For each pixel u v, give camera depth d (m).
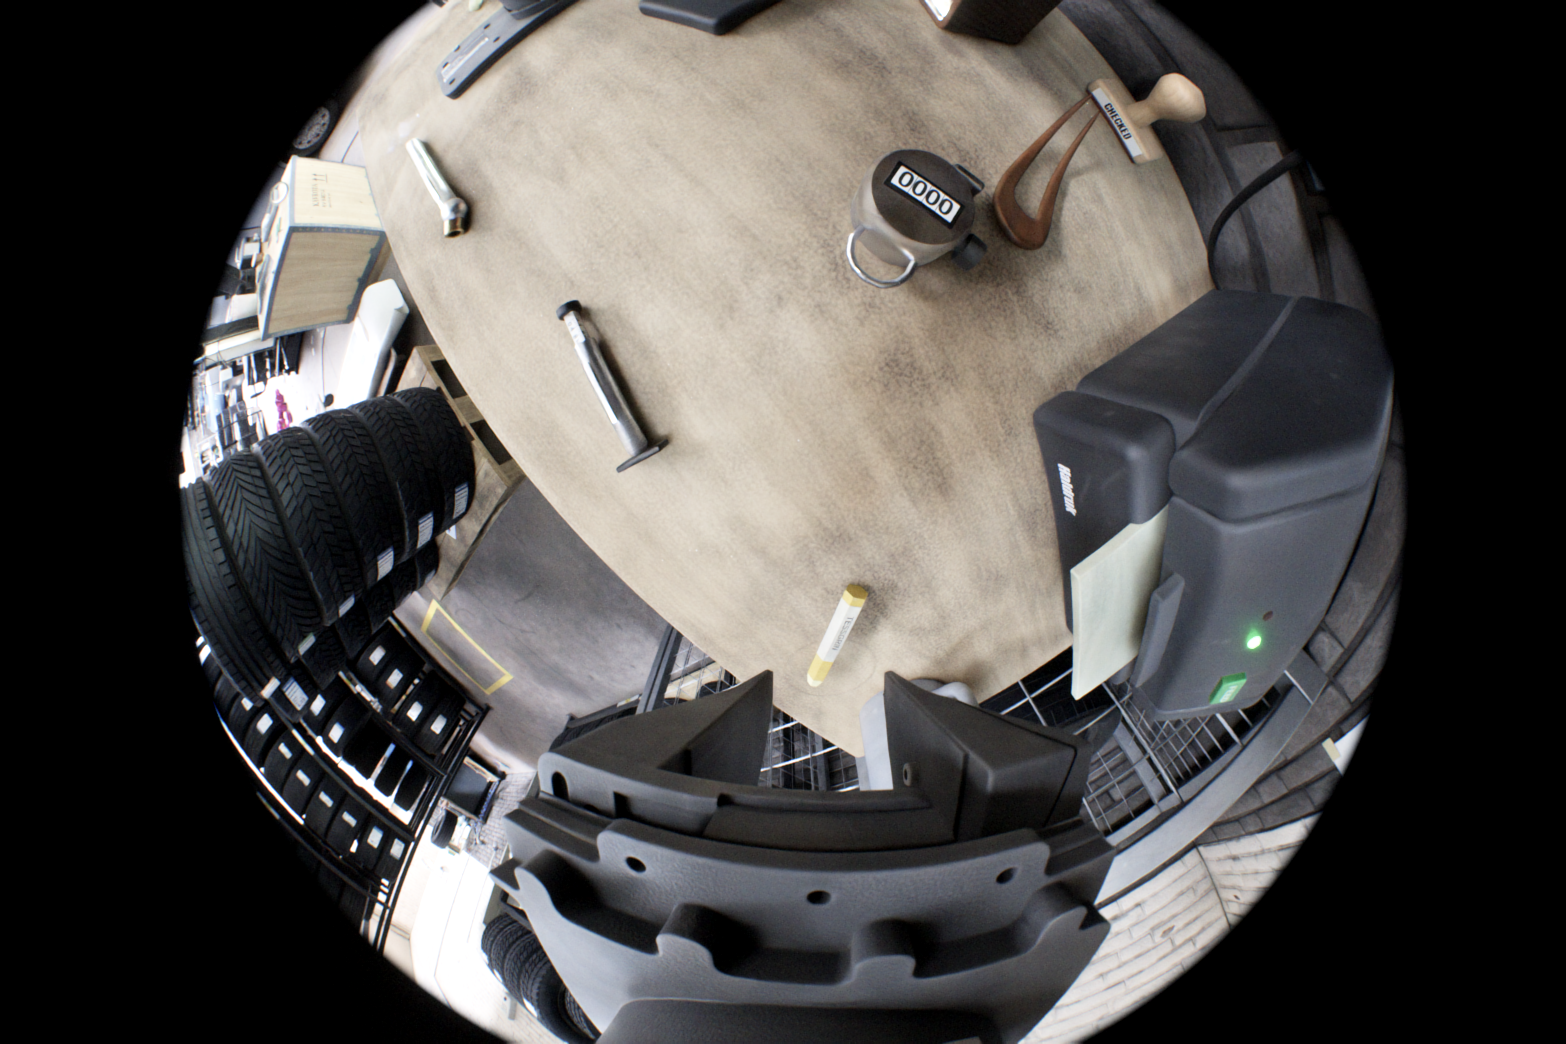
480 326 0.124
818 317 0.136
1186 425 0.075
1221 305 0.086
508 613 1.516
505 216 0.102
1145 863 0.083
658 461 0.160
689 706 0.069
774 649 0.211
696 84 0.084
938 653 0.221
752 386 0.148
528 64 0.055
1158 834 0.097
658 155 0.101
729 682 1.346
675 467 0.161
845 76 0.085
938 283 0.130
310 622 0.274
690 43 0.070
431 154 0.066
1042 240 0.109
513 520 1.285
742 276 0.128
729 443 0.158
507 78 0.056
